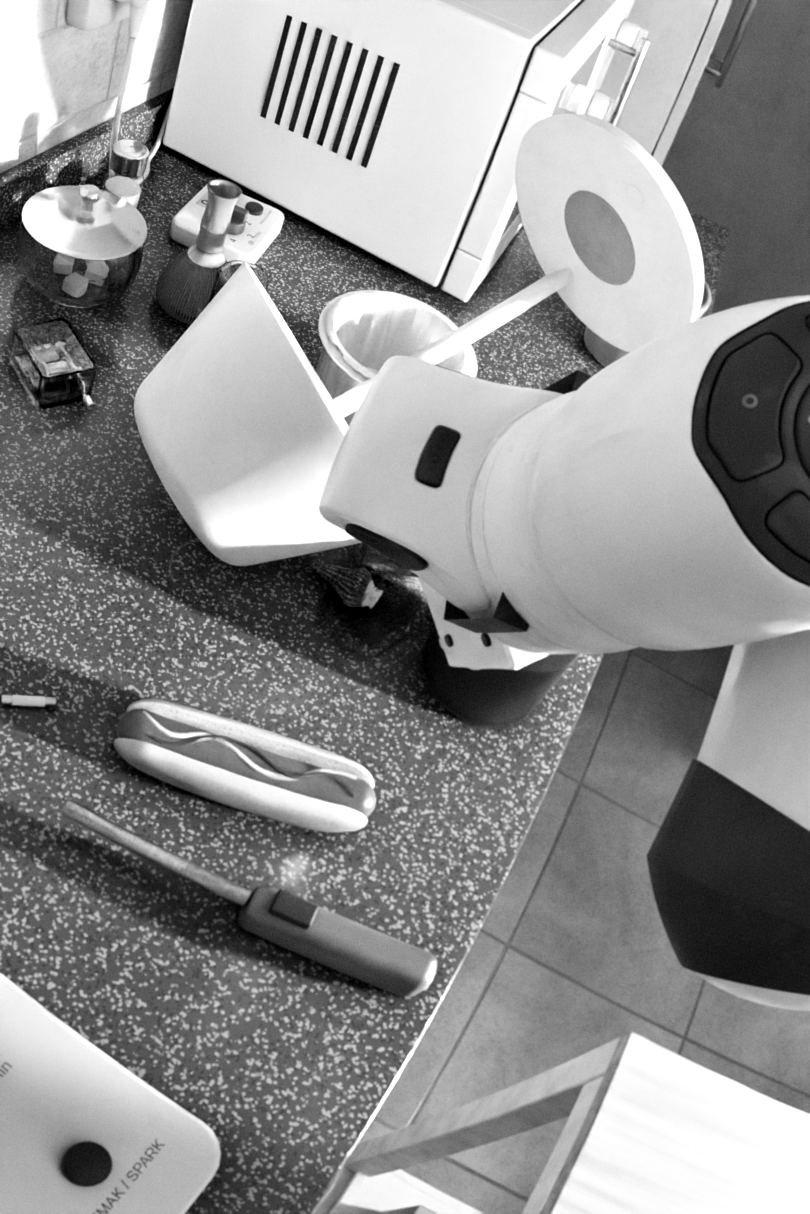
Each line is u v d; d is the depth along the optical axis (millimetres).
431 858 470
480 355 871
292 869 460
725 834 198
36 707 529
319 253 970
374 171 928
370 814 493
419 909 443
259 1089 354
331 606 619
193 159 1054
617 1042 513
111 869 450
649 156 604
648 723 1488
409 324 806
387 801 500
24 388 751
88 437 719
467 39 830
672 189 592
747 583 182
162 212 986
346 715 549
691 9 1191
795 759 197
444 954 420
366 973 396
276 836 477
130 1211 294
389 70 885
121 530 651
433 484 320
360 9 883
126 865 453
